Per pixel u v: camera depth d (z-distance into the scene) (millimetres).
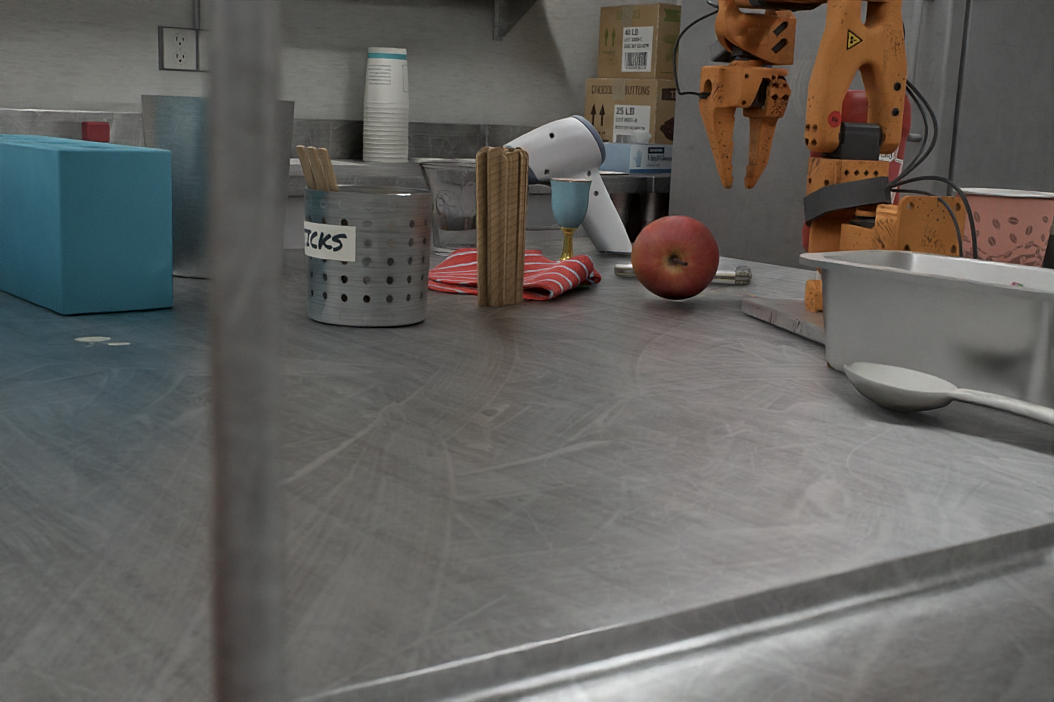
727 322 891
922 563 386
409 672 290
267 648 137
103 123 2765
